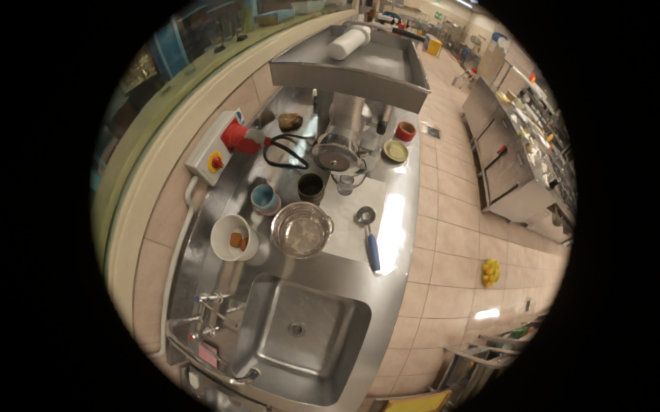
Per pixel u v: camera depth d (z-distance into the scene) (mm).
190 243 416
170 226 345
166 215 326
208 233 505
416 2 3375
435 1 2866
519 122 1130
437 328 1102
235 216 477
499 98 1286
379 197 624
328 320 655
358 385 345
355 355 418
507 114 1120
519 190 978
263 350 564
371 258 522
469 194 1669
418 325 1131
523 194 982
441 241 1445
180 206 378
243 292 471
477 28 2610
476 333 1013
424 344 1043
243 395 297
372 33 348
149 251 264
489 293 1193
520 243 1412
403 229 579
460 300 1199
